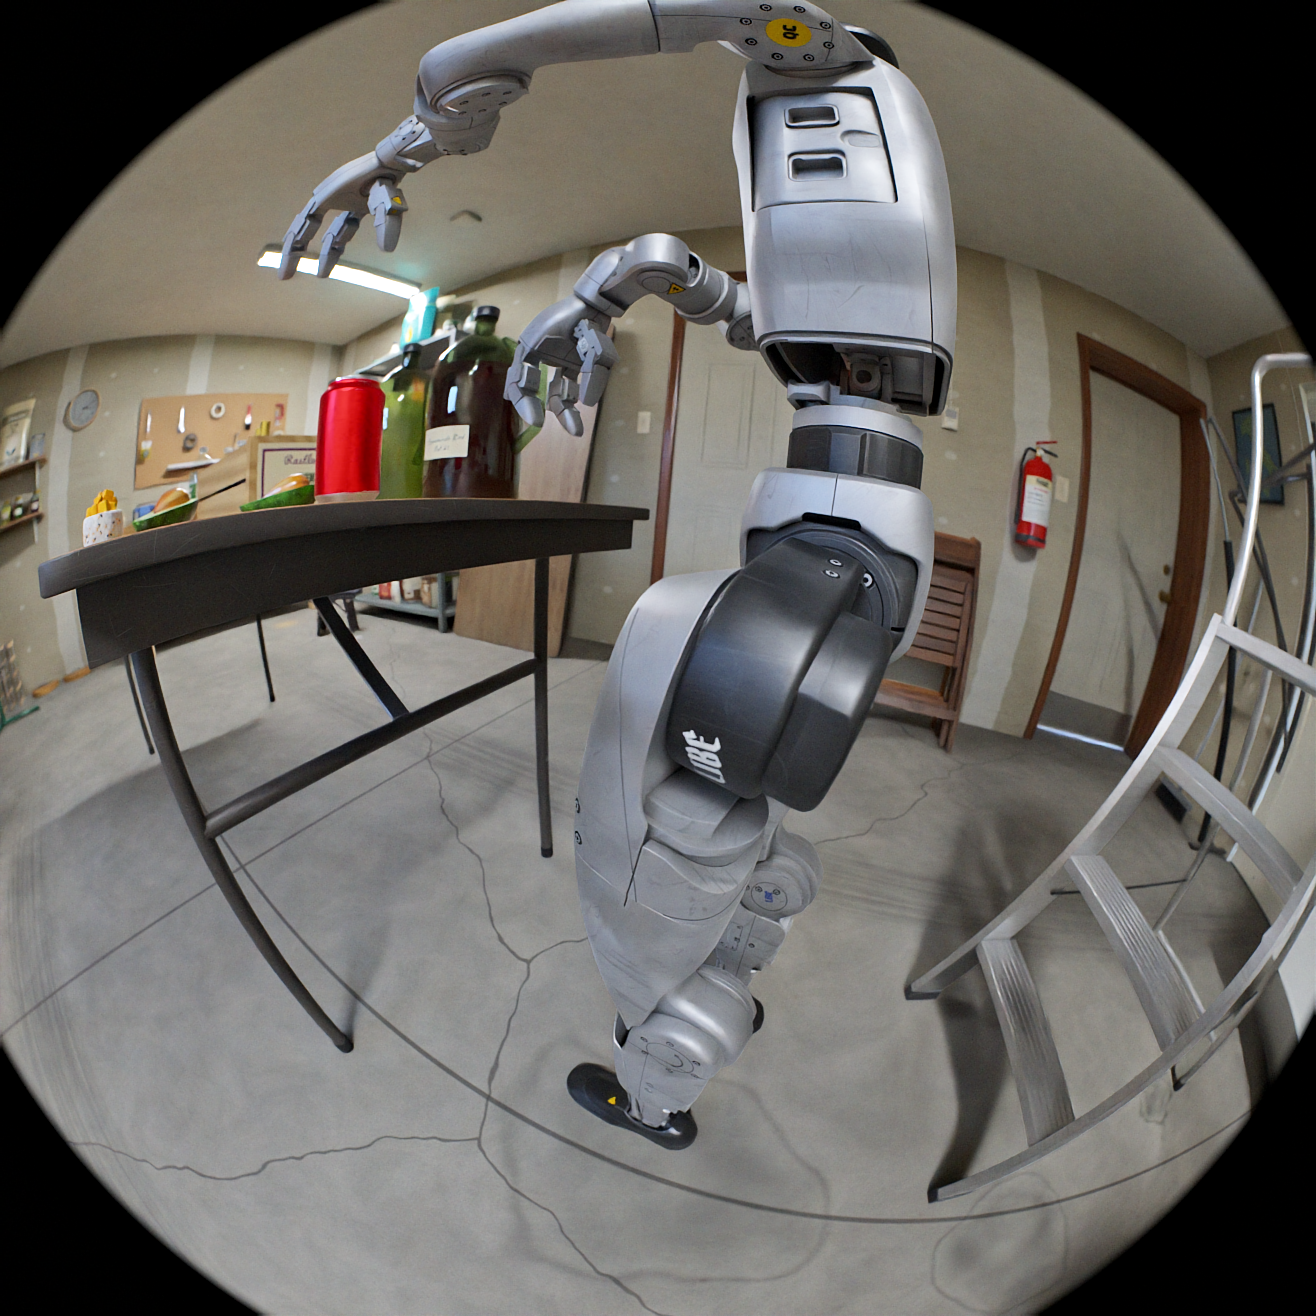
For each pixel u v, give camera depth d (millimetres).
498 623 2362
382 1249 155
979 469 1508
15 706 739
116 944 356
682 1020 285
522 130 730
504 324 2143
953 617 1569
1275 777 452
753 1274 194
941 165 85
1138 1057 284
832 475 205
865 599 204
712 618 167
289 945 589
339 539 273
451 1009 577
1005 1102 360
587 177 1115
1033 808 1193
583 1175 349
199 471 601
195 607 181
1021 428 1343
